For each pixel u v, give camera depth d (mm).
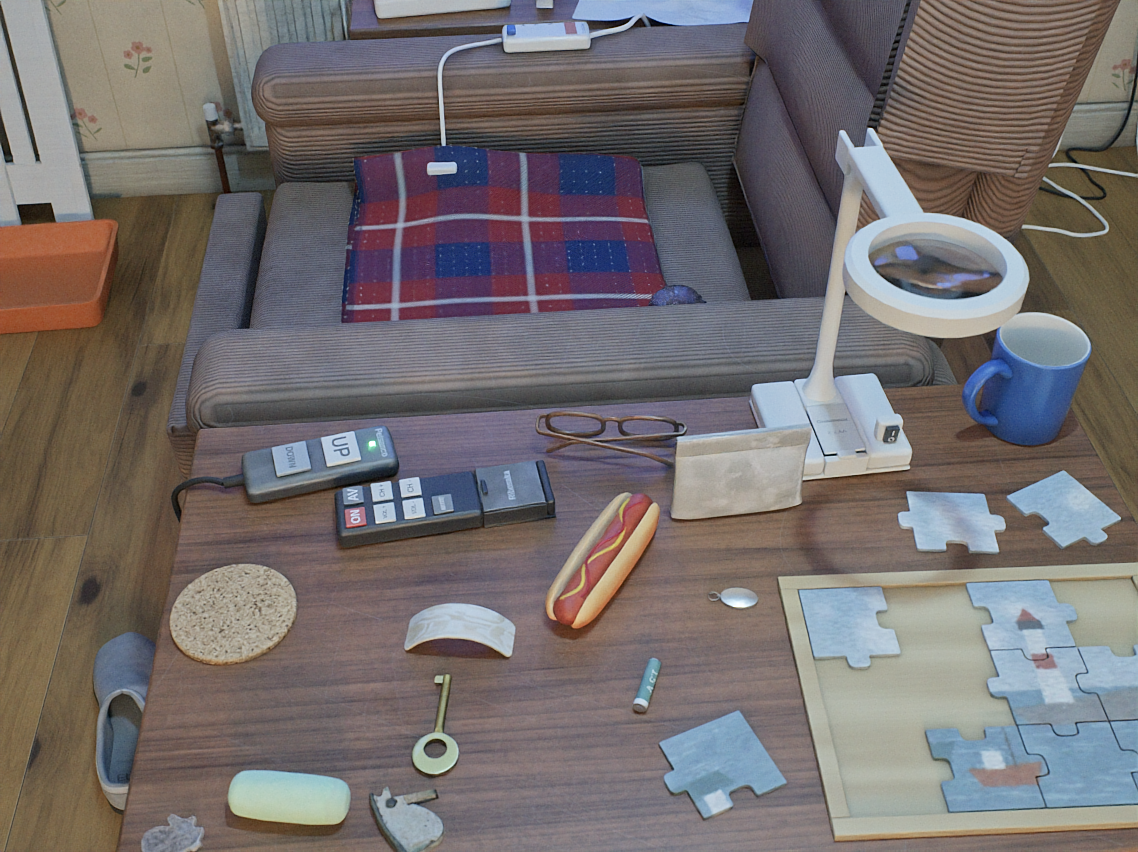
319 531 1094
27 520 1964
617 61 1749
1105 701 948
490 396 1254
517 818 890
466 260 1619
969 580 1036
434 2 1872
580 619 992
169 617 1026
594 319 1317
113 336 2300
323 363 1269
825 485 1128
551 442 1173
